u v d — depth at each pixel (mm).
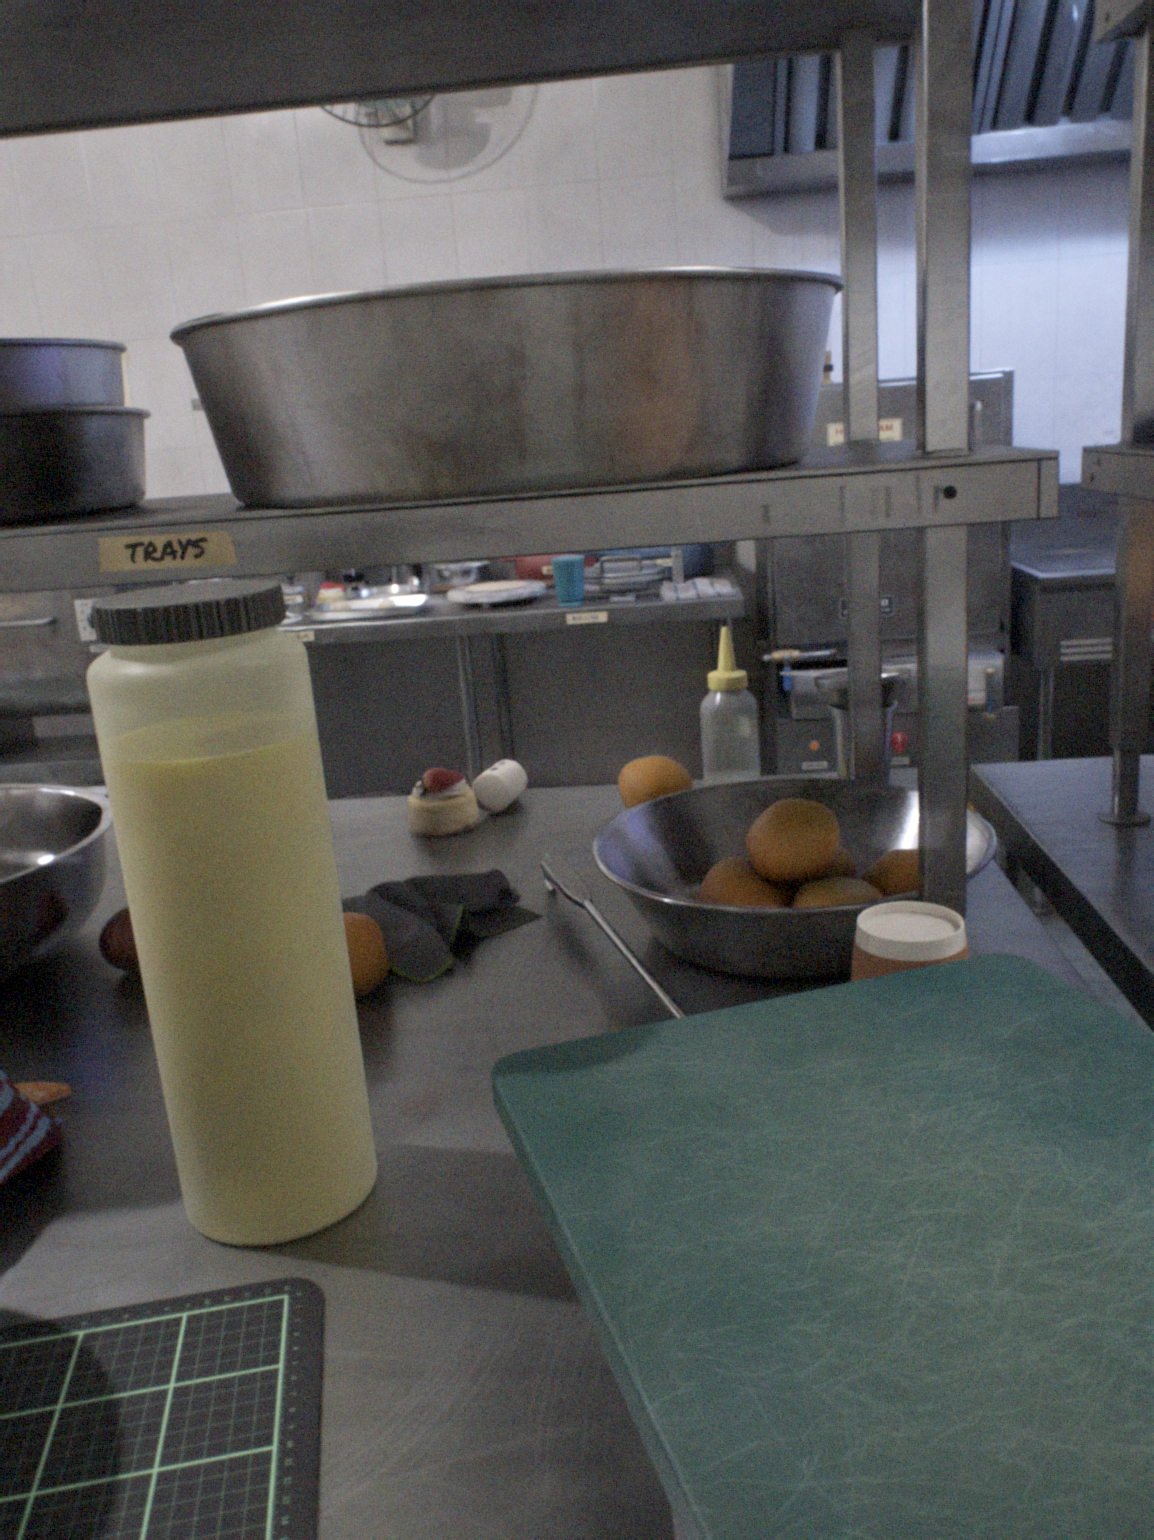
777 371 752
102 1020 969
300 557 782
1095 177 3245
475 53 981
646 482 731
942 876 838
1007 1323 412
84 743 3612
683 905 903
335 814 1460
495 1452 529
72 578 796
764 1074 578
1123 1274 430
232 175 3386
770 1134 530
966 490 744
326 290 3451
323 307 680
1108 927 999
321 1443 541
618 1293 441
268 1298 632
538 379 679
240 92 1036
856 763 1164
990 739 3030
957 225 728
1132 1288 423
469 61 1001
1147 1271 431
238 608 605
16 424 827
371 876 1242
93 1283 659
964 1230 459
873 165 1025
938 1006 629
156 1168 761
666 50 1014
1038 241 3295
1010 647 3144
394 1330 606
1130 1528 335
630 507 760
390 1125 788
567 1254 476
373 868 1264
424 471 705
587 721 3737
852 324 1059
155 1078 872
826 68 2956
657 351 691
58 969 1074
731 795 1174
